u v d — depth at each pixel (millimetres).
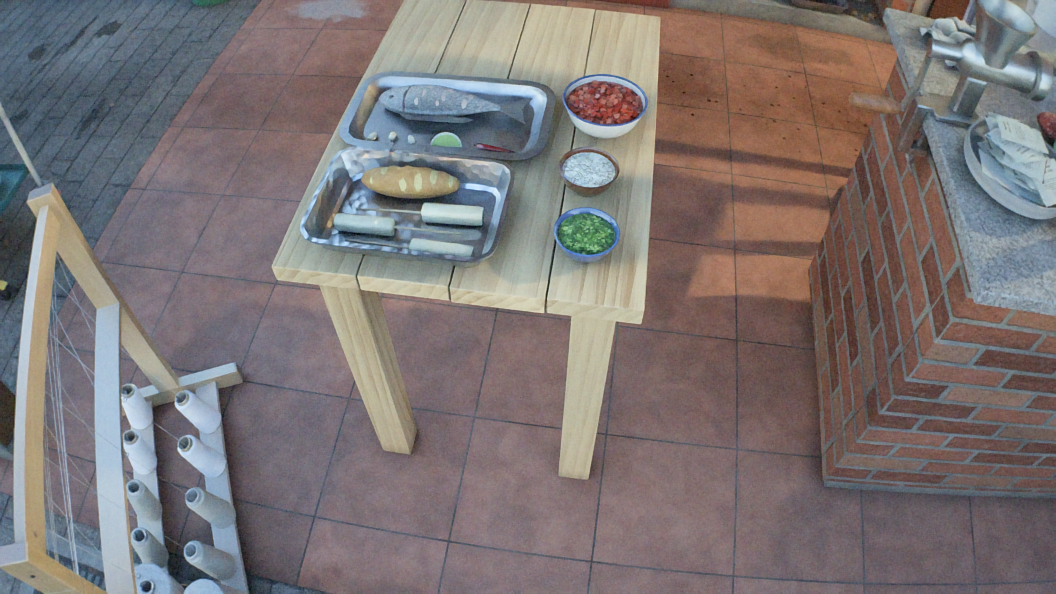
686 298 1990
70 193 2231
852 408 1450
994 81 1006
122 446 1244
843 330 1573
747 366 1864
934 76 1170
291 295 1978
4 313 1924
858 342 1467
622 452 1722
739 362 1871
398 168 1124
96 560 1500
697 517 1626
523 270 1066
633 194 1160
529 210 1136
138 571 1335
